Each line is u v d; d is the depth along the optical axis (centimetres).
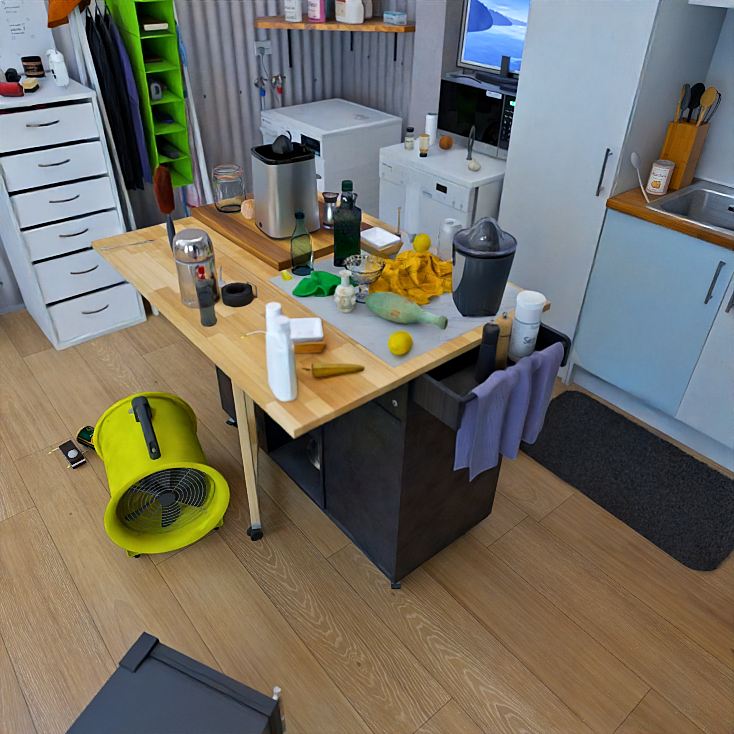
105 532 213.4
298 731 162.0
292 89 376.8
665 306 231.2
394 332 151.5
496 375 142.1
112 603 191.4
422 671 175.4
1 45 274.5
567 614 190.6
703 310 220.5
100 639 181.8
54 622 185.9
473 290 151.6
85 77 276.7
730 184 243.3
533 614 190.5
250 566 203.1
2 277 321.7
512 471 240.1
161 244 190.7
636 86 210.1
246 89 357.9
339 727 162.9
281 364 123.6
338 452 187.8
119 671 146.5
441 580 199.8
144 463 186.7
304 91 384.1
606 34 211.5
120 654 178.2
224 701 141.2
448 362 150.2
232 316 156.7
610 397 274.4
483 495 201.1
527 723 164.4
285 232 185.9
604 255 243.3
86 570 200.9
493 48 282.8
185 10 317.4
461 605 192.6
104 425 209.2
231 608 190.6
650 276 231.5
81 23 261.3
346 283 154.2
